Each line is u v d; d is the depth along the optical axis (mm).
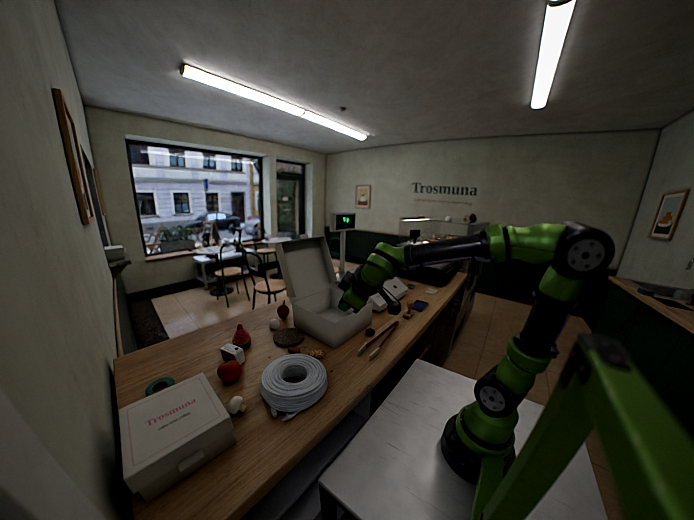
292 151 4767
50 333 258
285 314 877
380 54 1612
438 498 374
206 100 2335
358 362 661
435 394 652
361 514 350
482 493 317
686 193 1603
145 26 1191
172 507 269
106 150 2362
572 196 2809
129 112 2415
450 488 391
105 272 1168
